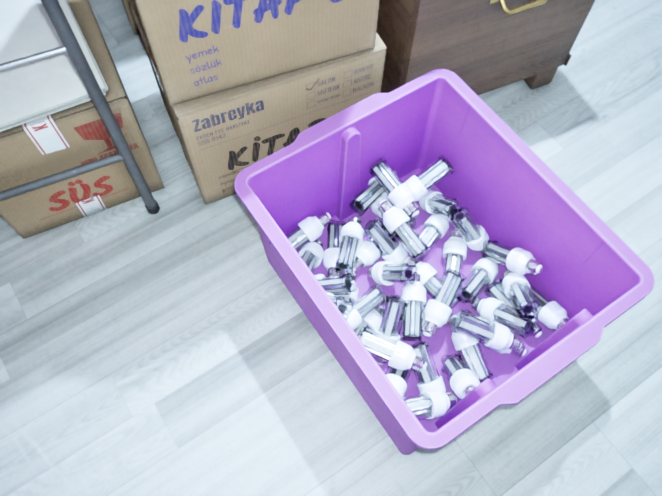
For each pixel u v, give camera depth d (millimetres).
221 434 1085
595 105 1450
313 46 1055
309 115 1195
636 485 1054
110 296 1206
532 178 1031
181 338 1167
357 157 1121
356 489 1045
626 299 906
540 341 1166
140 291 1212
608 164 1371
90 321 1181
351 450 1075
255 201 978
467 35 1174
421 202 1260
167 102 1182
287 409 1107
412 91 1092
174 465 1060
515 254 1128
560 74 1495
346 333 876
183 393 1118
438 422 1069
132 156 1138
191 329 1176
